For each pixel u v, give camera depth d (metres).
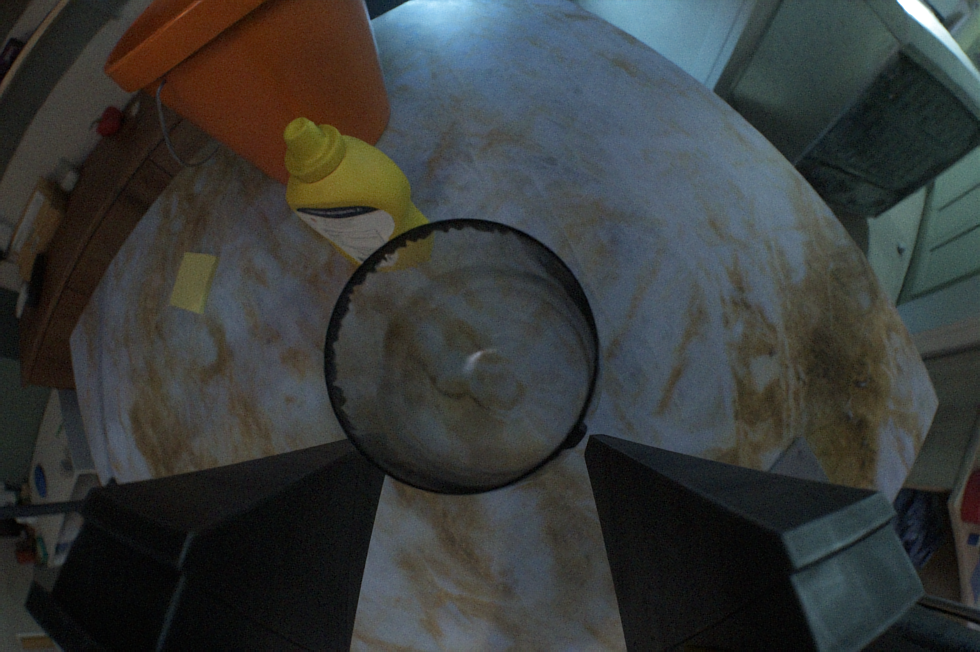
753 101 1.092
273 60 0.193
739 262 0.334
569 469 0.308
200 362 0.351
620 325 0.329
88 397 0.358
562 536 0.296
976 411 0.314
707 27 0.621
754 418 0.303
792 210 0.342
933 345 0.540
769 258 0.332
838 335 0.310
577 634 0.274
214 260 0.367
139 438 0.338
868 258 1.094
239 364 0.346
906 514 0.468
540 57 0.403
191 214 0.397
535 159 0.368
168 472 0.326
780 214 0.341
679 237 0.342
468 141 0.379
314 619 0.051
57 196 0.424
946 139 0.469
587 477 0.305
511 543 0.298
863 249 1.103
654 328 0.327
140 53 0.109
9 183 0.266
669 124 0.371
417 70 0.411
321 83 0.249
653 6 0.685
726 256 0.336
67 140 0.397
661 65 0.393
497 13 0.432
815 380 0.304
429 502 0.309
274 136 0.270
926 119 0.465
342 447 0.088
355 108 0.309
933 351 0.546
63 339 0.475
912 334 0.607
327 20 0.200
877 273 1.078
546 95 0.387
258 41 0.169
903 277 1.062
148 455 0.332
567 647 0.271
